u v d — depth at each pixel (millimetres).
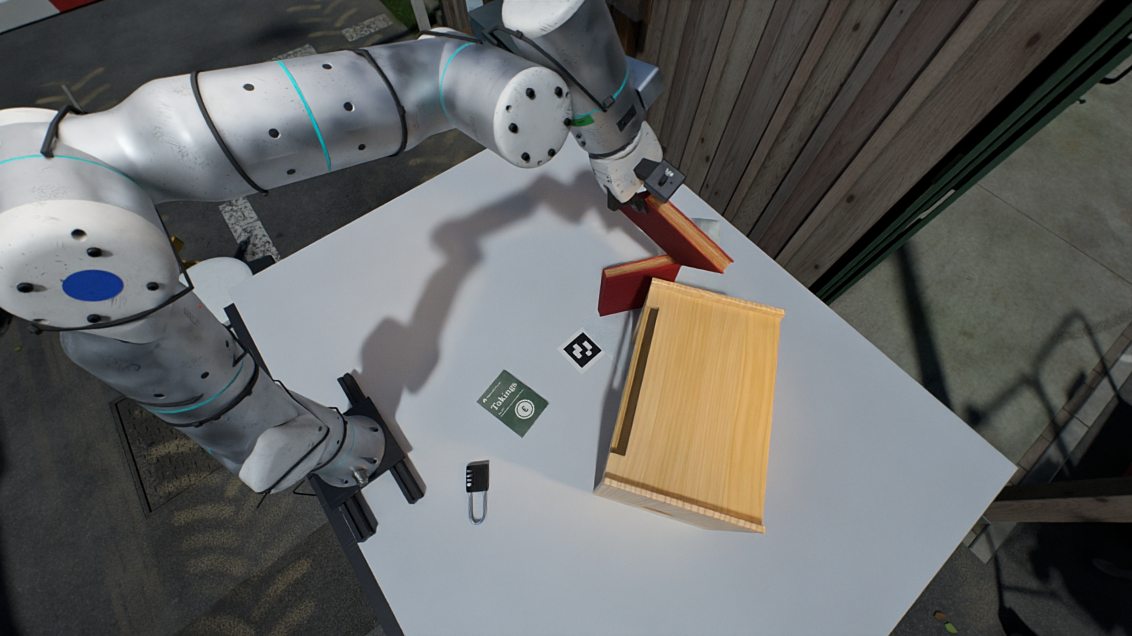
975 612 1615
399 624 874
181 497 1786
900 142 1153
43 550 1703
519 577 909
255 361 525
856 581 906
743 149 1583
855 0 1056
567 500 973
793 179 1468
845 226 1426
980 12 886
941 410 1062
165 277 338
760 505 682
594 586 902
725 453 716
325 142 409
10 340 2090
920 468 1003
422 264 1244
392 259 1251
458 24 2863
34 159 310
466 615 880
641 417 741
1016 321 2130
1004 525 1743
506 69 416
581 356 1122
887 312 2151
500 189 1365
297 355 1123
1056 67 1387
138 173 359
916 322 2127
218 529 1735
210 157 360
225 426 499
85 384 1995
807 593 896
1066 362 2037
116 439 1888
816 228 1522
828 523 953
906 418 1053
